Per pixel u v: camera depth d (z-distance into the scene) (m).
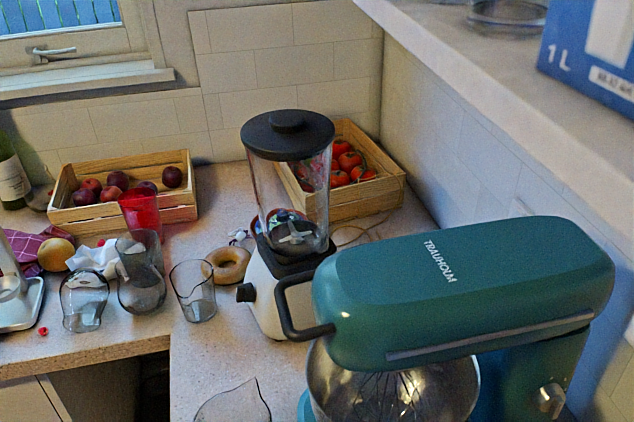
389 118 1.376
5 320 0.945
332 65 1.329
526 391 0.635
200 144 1.369
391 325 0.495
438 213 1.157
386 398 0.761
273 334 0.885
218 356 0.884
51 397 0.976
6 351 0.899
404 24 0.416
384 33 1.314
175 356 0.887
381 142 1.476
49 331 0.937
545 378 0.627
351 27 1.284
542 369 0.614
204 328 0.935
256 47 1.257
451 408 0.701
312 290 0.557
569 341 0.595
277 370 0.859
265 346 0.899
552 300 0.525
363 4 0.508
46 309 0.981
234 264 1.074
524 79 0.300
